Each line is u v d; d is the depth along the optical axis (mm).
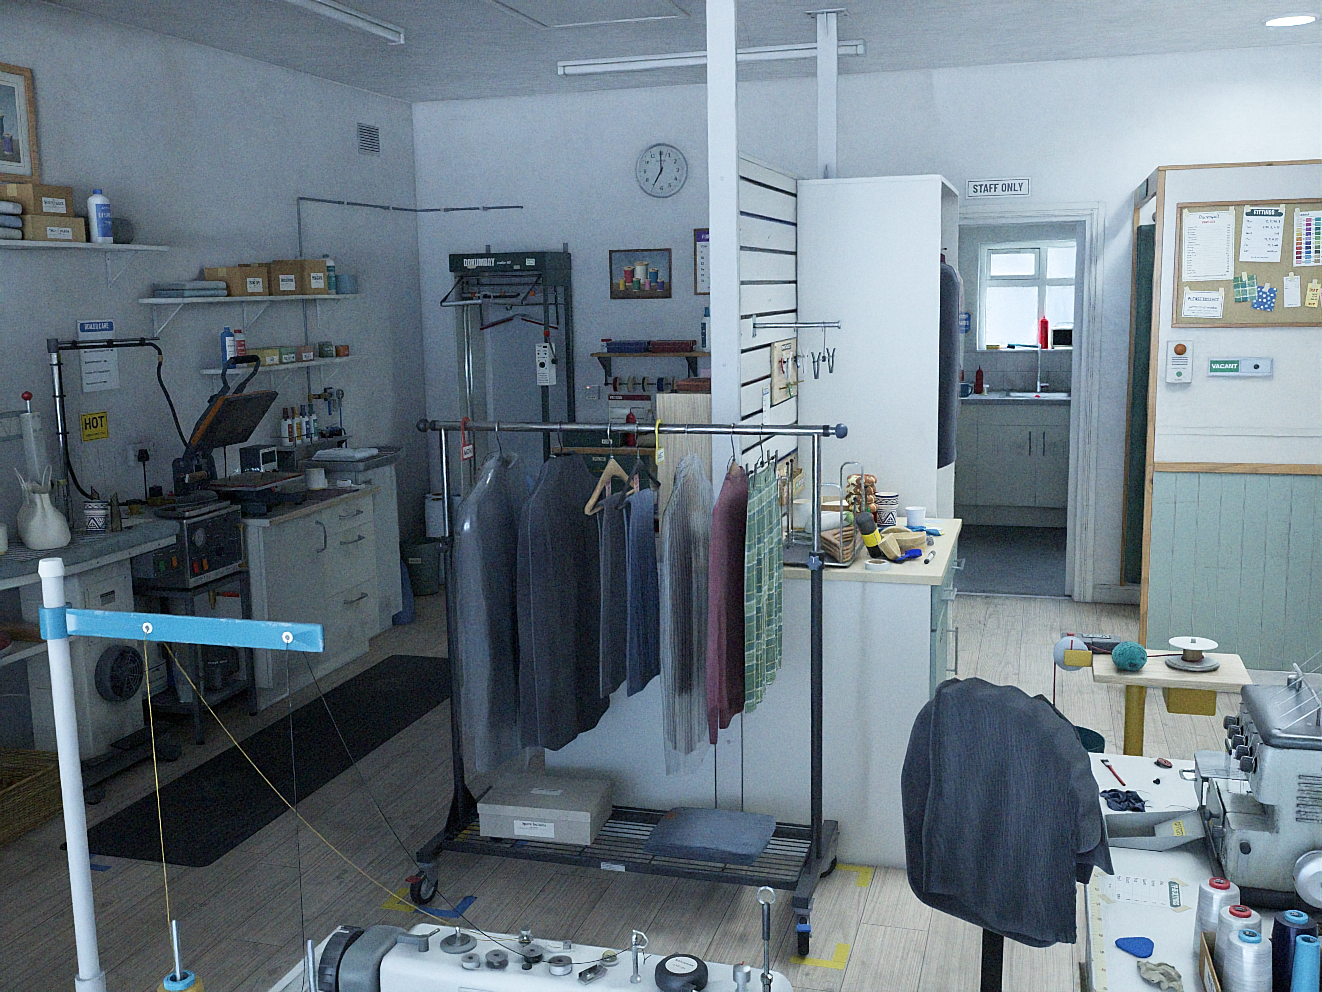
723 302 3739
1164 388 5311
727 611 3397
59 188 4684
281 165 6374
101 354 5185
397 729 5146
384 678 5828
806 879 3447
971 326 9541
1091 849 1893
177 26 5347
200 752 4945
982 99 6739
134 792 4559
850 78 6913
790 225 4467
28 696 4697
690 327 7377
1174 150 6516
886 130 6901
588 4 5060
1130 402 6746
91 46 5094
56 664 1160
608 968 1424
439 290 7788
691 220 7280
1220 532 5331
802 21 5495
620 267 7435
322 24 5364
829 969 3294
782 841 3946
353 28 5152
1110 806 2338
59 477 4990
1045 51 6336
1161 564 5418
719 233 3711
